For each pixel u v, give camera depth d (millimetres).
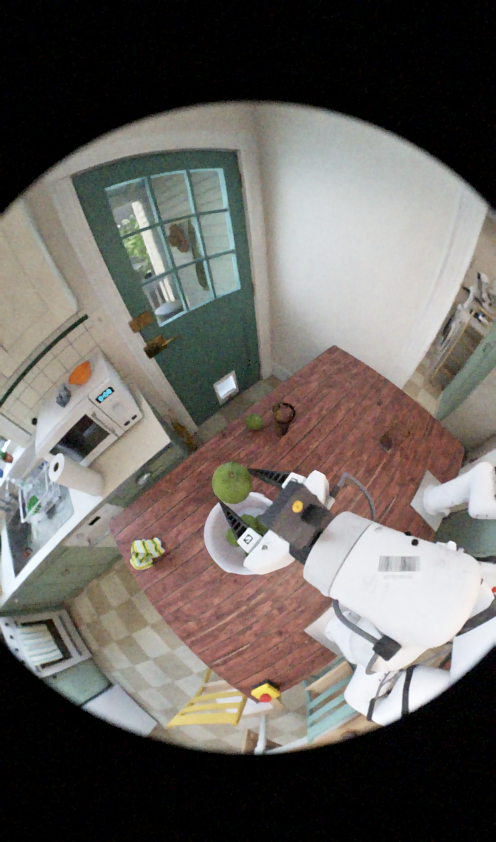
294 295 1158
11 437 536
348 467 659
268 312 1430
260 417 745
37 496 619
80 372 620
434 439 658
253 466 699
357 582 89
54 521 578
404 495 570
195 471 708
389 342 862
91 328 666
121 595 1053
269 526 104
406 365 844
